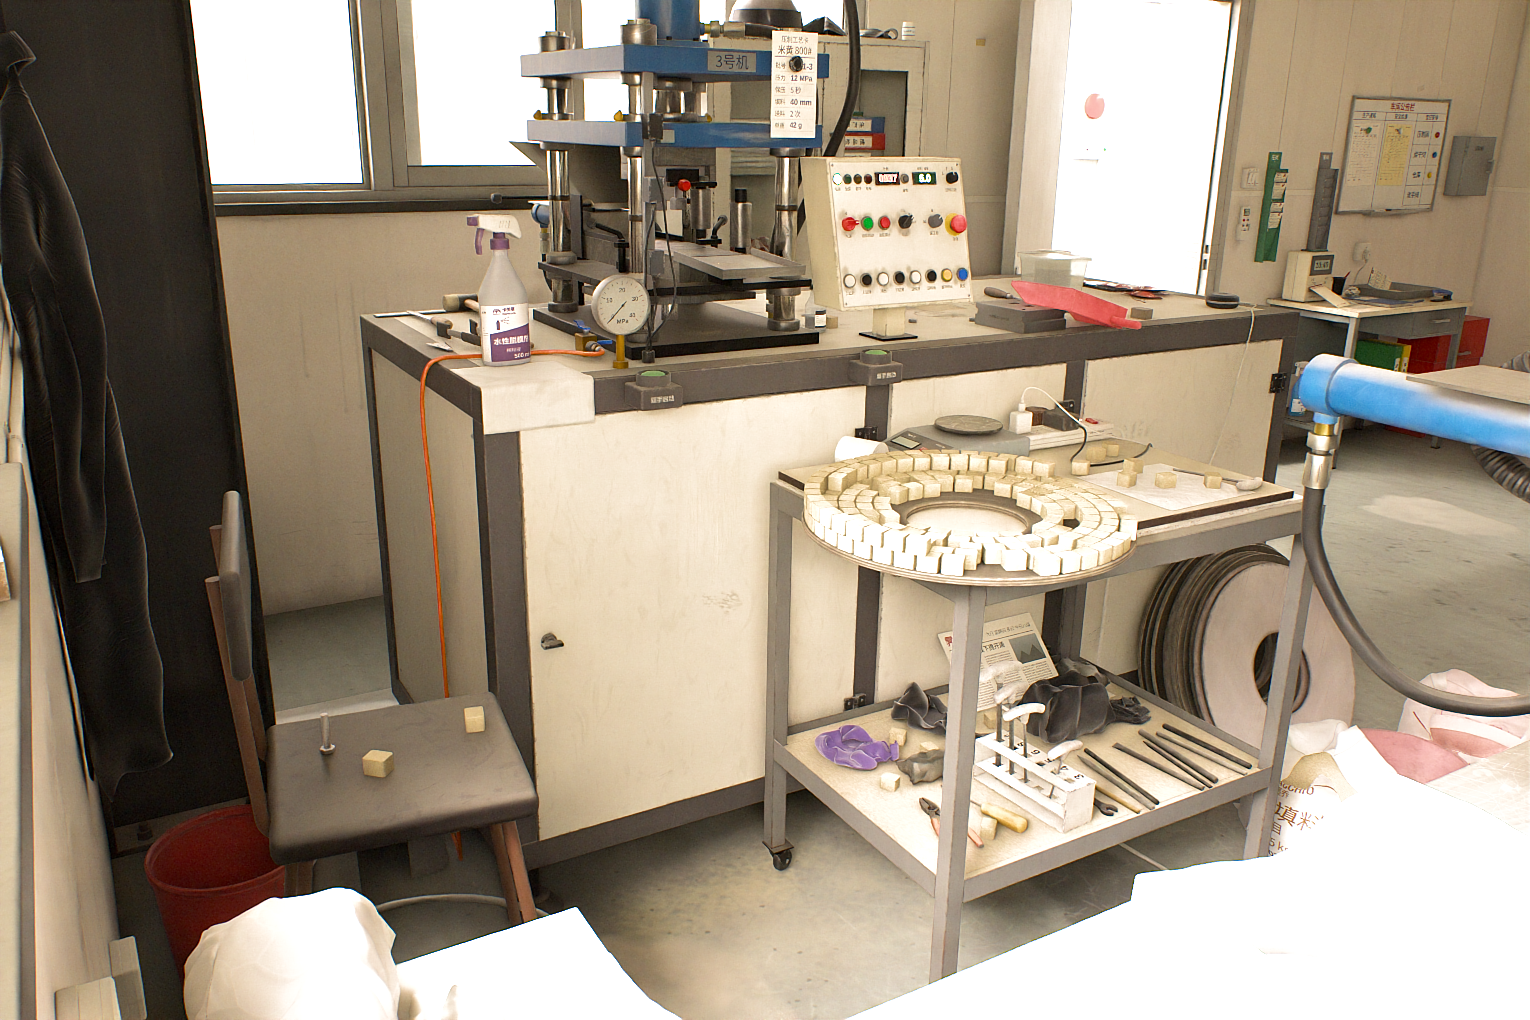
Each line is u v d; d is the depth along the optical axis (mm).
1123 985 1251
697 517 2303
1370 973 786
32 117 1621
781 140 2329
